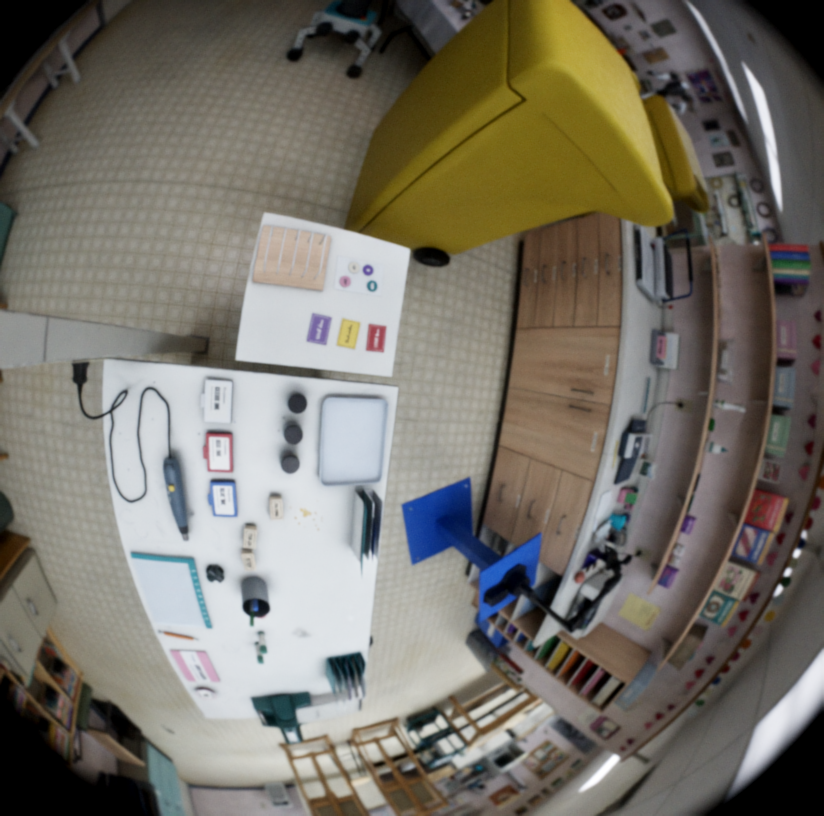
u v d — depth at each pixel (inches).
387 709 82.59
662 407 59.48
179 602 22.12
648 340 55.19
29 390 25.54
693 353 52.91
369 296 29.01
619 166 20.54
